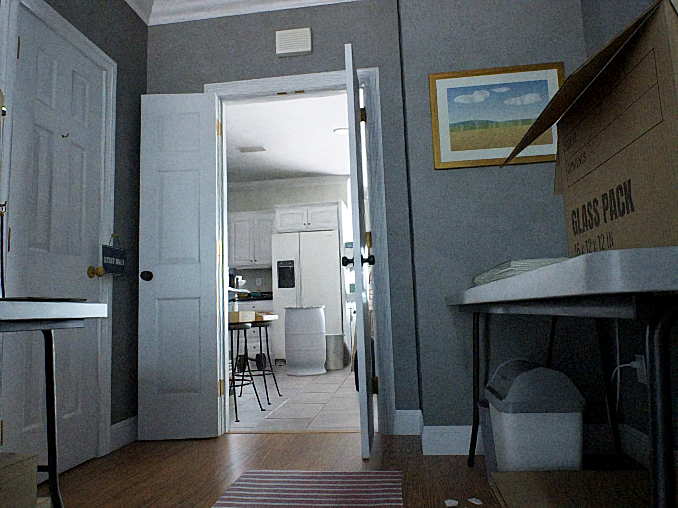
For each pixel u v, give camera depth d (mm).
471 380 2309
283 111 4906
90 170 2509
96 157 2565
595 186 820
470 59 2485
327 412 3348
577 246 912
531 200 2366
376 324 2755
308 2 3037
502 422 1495
